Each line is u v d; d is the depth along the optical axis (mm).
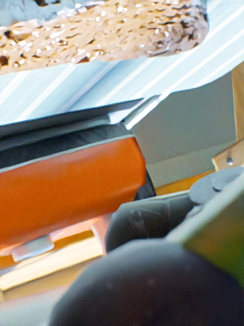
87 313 57
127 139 574
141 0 318
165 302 55
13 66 333
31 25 289
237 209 62
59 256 748
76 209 542
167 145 1095
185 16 364
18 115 454
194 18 372
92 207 551
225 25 450
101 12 313
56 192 530
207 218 63
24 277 820
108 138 564
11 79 388
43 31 306
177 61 483
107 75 450
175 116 1128
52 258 737
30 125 516
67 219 542
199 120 1155
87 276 61
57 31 316
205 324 55
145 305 55
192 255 60
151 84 511
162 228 113
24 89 412
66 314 59
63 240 695
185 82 544
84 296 58
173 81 528
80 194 542
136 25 350
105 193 555
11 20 280
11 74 381
